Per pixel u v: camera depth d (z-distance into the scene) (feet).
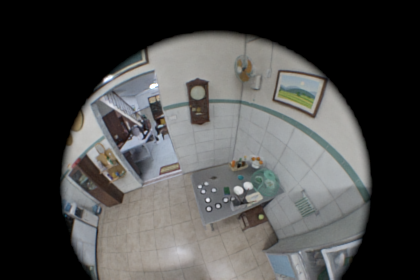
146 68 1.306
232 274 3.505
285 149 2.955
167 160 8.568
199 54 1.534
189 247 4.348
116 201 5.062
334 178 1.365
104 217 4.604
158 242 4.339
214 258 4.045
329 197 1.597
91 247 2.287
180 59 1.548
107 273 2.058
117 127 7.290
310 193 2.325
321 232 1.607
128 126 9.273
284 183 3.509
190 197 6.176
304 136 1.984
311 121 1.520
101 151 2.914
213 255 4.140
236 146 6.703
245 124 4.744
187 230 4.906
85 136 1.587
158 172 7.600
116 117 6.215
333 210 1.451
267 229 4.869
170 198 6.098
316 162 1.874
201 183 3.777
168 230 4.826
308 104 1.284
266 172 3.433
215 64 2.127
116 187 5.283
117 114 6.115
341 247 0.558
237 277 3.389
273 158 3.750
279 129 2.842
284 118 2.393
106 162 3.557
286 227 3.745
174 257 3.946
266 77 1.916
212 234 4.818
